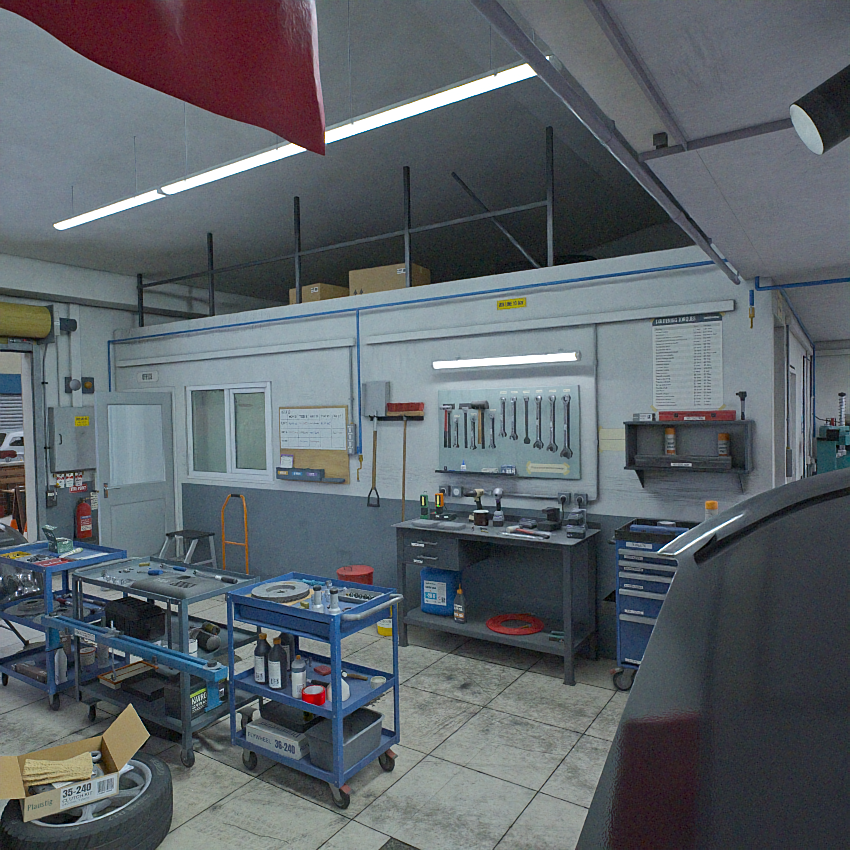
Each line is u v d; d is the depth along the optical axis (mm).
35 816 2432
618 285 4286
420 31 4259
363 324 5494
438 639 4840
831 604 712
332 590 2808
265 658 3119
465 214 7419
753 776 602
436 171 6244
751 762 613
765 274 3719
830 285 4118
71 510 7151
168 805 2642
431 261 8796
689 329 4047
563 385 4522
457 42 4433
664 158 1927
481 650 4604
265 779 3045
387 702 3818
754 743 625
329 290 6547
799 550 795
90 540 7154
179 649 3080
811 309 5187
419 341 5182
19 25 3594
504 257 9222
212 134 4951
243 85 794
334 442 5694
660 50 1337
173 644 3357
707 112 1627
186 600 3079
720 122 1686
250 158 4048
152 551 6800
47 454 6883
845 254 3248
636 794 635
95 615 3944
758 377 3844
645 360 4205
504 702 3788
